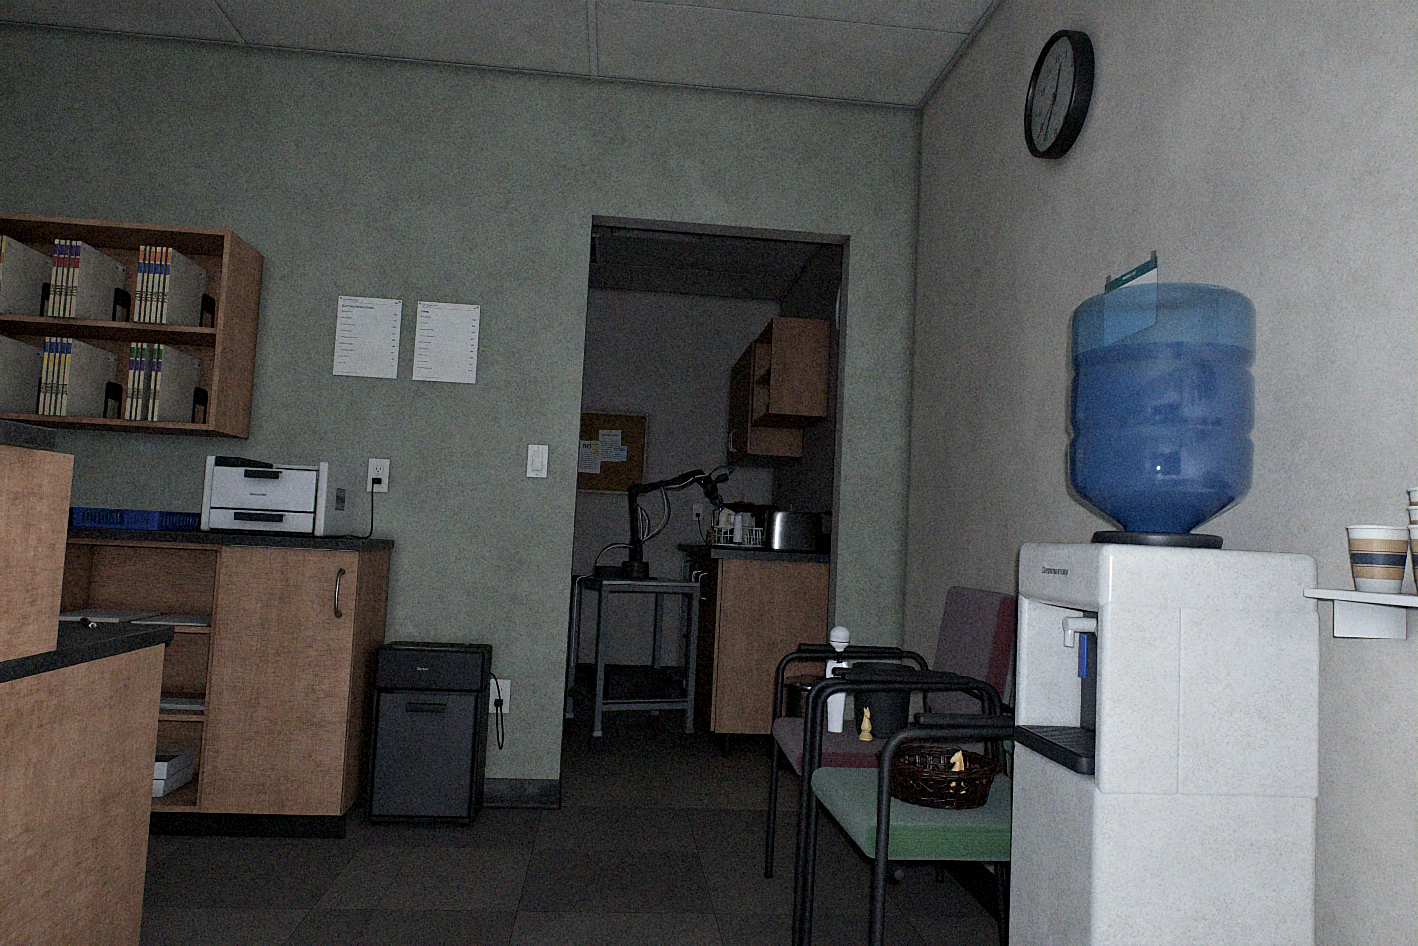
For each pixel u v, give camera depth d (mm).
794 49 3340
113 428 3245
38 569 1465
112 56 3457
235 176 3473
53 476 1490
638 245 5694
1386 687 1367
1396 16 1417
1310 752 1408
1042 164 2610
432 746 3170
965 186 3200
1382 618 1335
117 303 3231
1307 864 1397
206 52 3490
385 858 2856
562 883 2724
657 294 6757
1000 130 2922
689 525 6681
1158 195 2028
